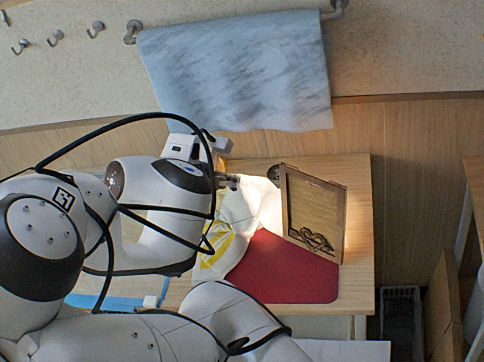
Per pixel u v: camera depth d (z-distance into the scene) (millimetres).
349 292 974
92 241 561
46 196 506
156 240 767
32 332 404
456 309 1318
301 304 980
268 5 995
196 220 771
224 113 1110
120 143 1358
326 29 1015
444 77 1047
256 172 1280
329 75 1051
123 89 1218
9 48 1162
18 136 1400
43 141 1400
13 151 1455
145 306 1039
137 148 1363
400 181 1303
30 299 375
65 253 394
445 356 1298
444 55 1006
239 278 1054
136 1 1028
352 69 1078
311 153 1280
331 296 973
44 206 408
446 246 1477
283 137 1255
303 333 1584
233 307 602
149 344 441
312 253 1059
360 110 1155
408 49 1014
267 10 1004
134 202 790
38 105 1298
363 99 1125
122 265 665
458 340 1247
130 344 431
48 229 389
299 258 1057
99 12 1059
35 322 401
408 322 1661
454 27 950
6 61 1196
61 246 392
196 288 653
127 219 1260
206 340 501
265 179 1187
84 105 1275
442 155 1212
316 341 955
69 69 1192
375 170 1288
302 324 1609
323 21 1002
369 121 1174
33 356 398
